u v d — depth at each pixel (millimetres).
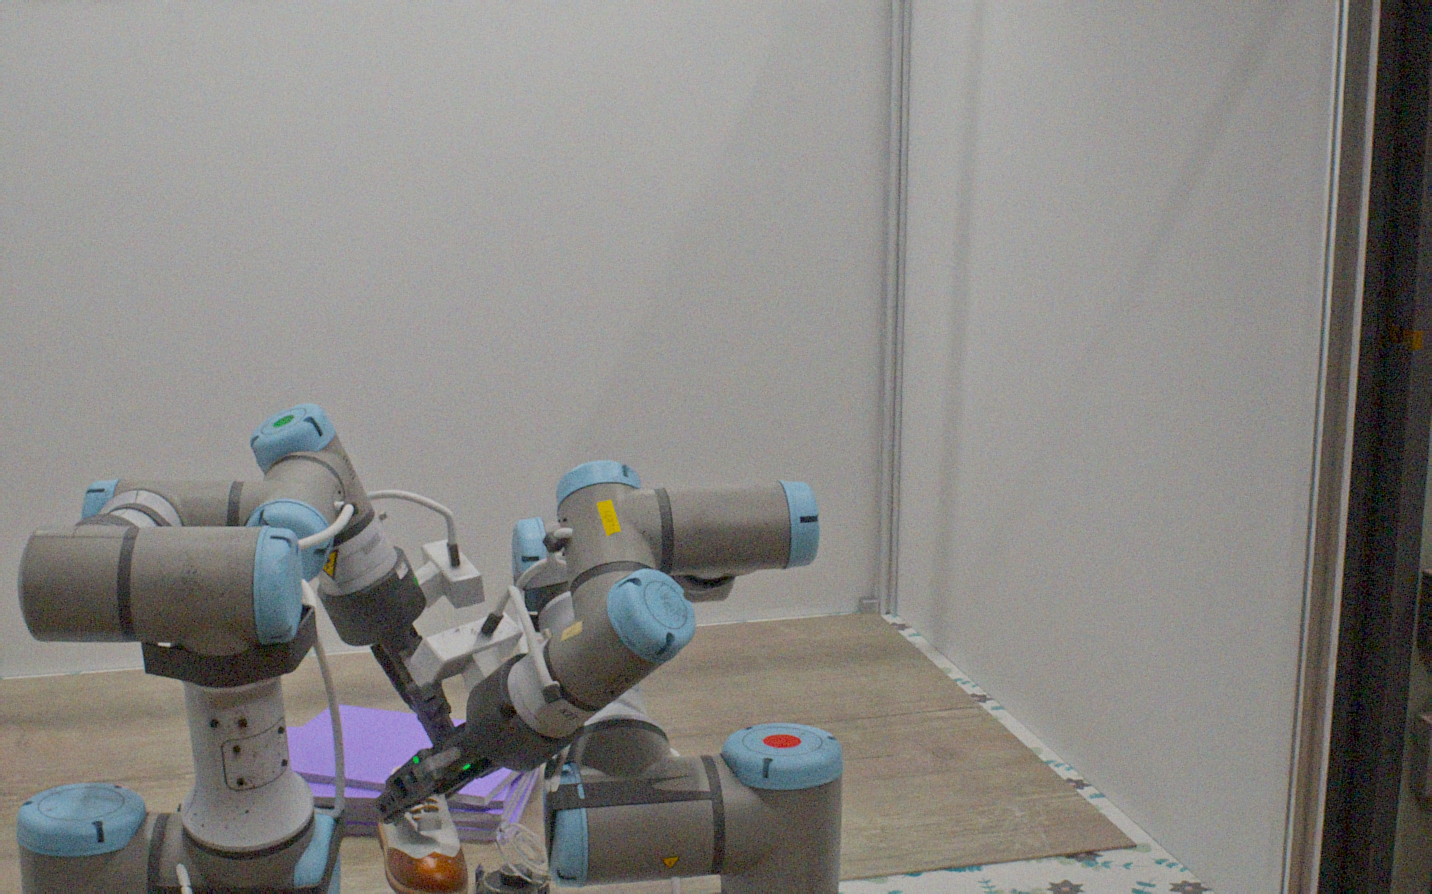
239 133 2445
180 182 2440
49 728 2354
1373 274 3418
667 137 2567
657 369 2625
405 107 2484
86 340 2452
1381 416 3450
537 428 2604
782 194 2617
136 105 2410
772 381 2664
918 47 2571
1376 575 3488
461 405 2575
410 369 2551
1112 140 2115
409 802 1722
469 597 1848
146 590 1495
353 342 2528
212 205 2454
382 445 2562
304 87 2452
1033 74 2276
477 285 2549
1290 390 1832
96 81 2394
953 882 2025
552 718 1676
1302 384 1814
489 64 2497
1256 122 1858
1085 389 2205
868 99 2618
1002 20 2341
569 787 1720
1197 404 1987
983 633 2489
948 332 2537
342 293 2512
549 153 2537
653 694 2471
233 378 2502
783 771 1732
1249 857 1939
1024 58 2294
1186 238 1988
